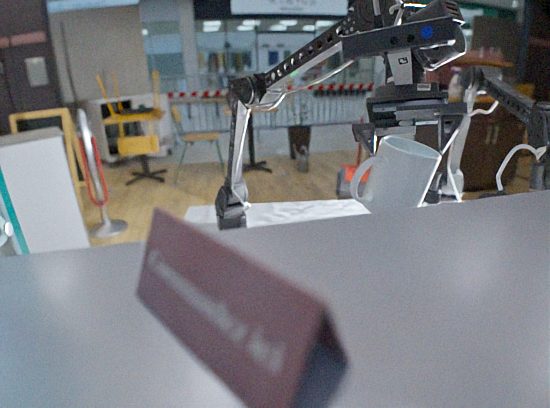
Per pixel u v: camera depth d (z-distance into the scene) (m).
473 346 0.144
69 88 4.678
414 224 0.262
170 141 4.678
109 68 4.703
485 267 0.202
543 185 0.490
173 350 0.150
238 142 0.947
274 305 0.116
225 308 0.134
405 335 0.154
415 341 0.150
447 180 1.067
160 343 0.154
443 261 0.211
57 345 0.151
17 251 1.747
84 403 0.122
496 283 0.186
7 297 0.184
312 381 0.133
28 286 0.195
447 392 0.123
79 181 3.093
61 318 0.169
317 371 0.137
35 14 3.262
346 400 0.124
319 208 1.319
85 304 0.180
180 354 0.147
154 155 4.286
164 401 0.125
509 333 0.149
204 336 0.141
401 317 0.165
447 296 0.178
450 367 0.134
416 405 0.119
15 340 0.152
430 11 0.377
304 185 3.388
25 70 3.473
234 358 0.128
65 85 4.647
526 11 4.589
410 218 0.272
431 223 0.263
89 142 2.270
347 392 0.127
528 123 0.535
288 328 0.111
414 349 0.145
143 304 0.180
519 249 0.219
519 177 3.474
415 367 0.136
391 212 0.284
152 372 0.138
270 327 0.117
